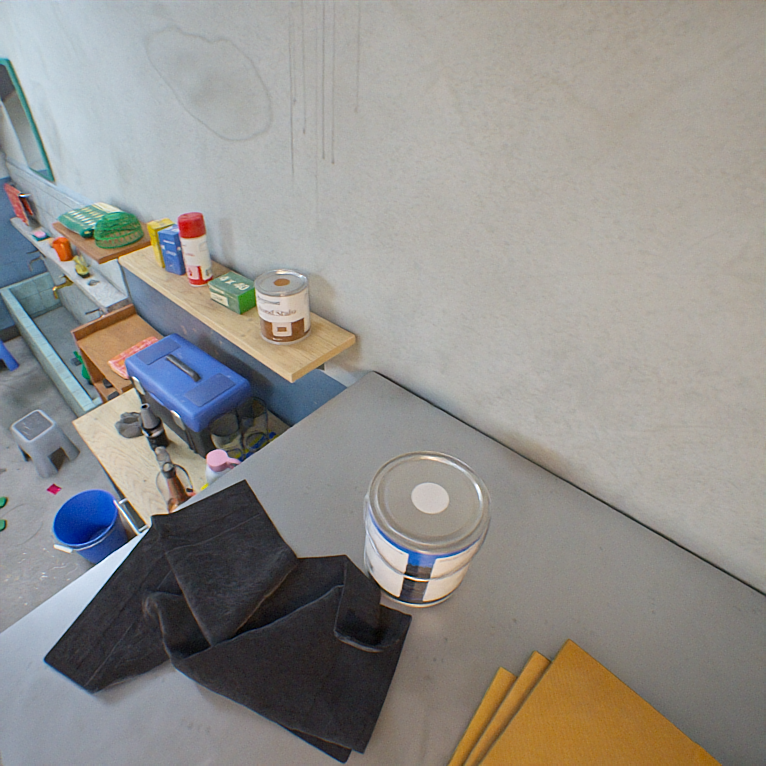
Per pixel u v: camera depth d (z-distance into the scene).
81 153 1.565
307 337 0.925
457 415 0.869
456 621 0.556
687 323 0.508
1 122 2.200
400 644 0.527
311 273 0.958
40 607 0.523
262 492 0.704
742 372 0.487
